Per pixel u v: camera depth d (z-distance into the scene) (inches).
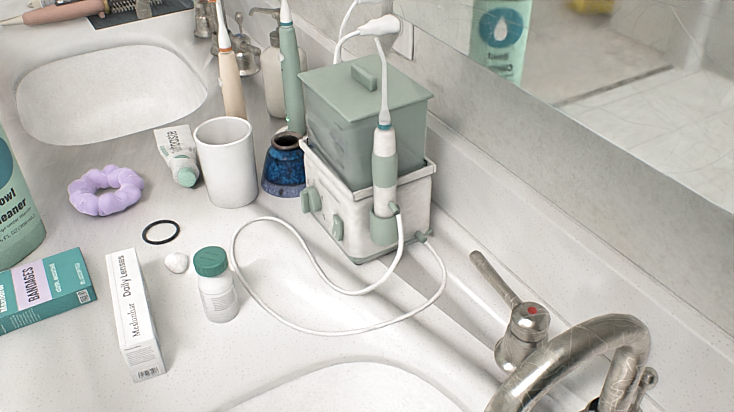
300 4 40.23
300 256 28.42
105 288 27.04
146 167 34.37
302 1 39.80
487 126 26.87
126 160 34.97
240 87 31.88
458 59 27.15
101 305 26.25
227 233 29.79
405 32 29.83
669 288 20.83
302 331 24.79
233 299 25.01
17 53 46.91
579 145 22.40
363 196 25.25
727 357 18.64
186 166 32.20
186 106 51.02
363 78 24.88
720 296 19.13
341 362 25.06
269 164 31.60
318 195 28.13
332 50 36.52
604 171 21.74
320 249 28.76
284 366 23.87
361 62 26.92
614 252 22.34
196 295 26.61
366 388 26.16
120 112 52.00
